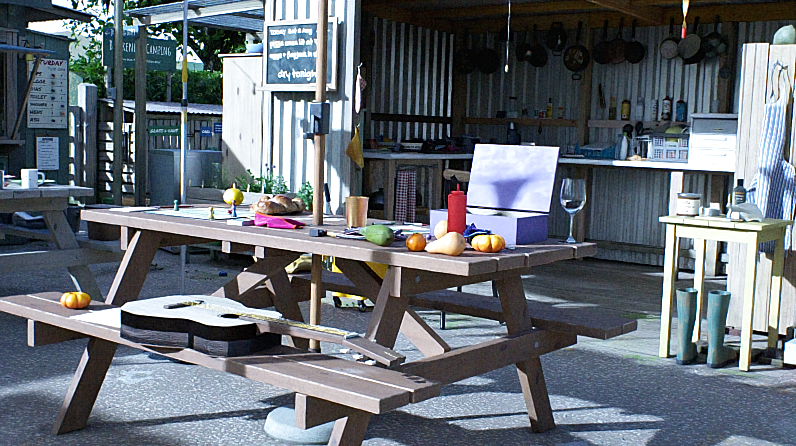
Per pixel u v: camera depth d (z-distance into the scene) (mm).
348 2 6719
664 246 8012
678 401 3969
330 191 6957
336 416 2528
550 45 8396
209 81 13475
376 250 2728
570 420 3653
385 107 8457
